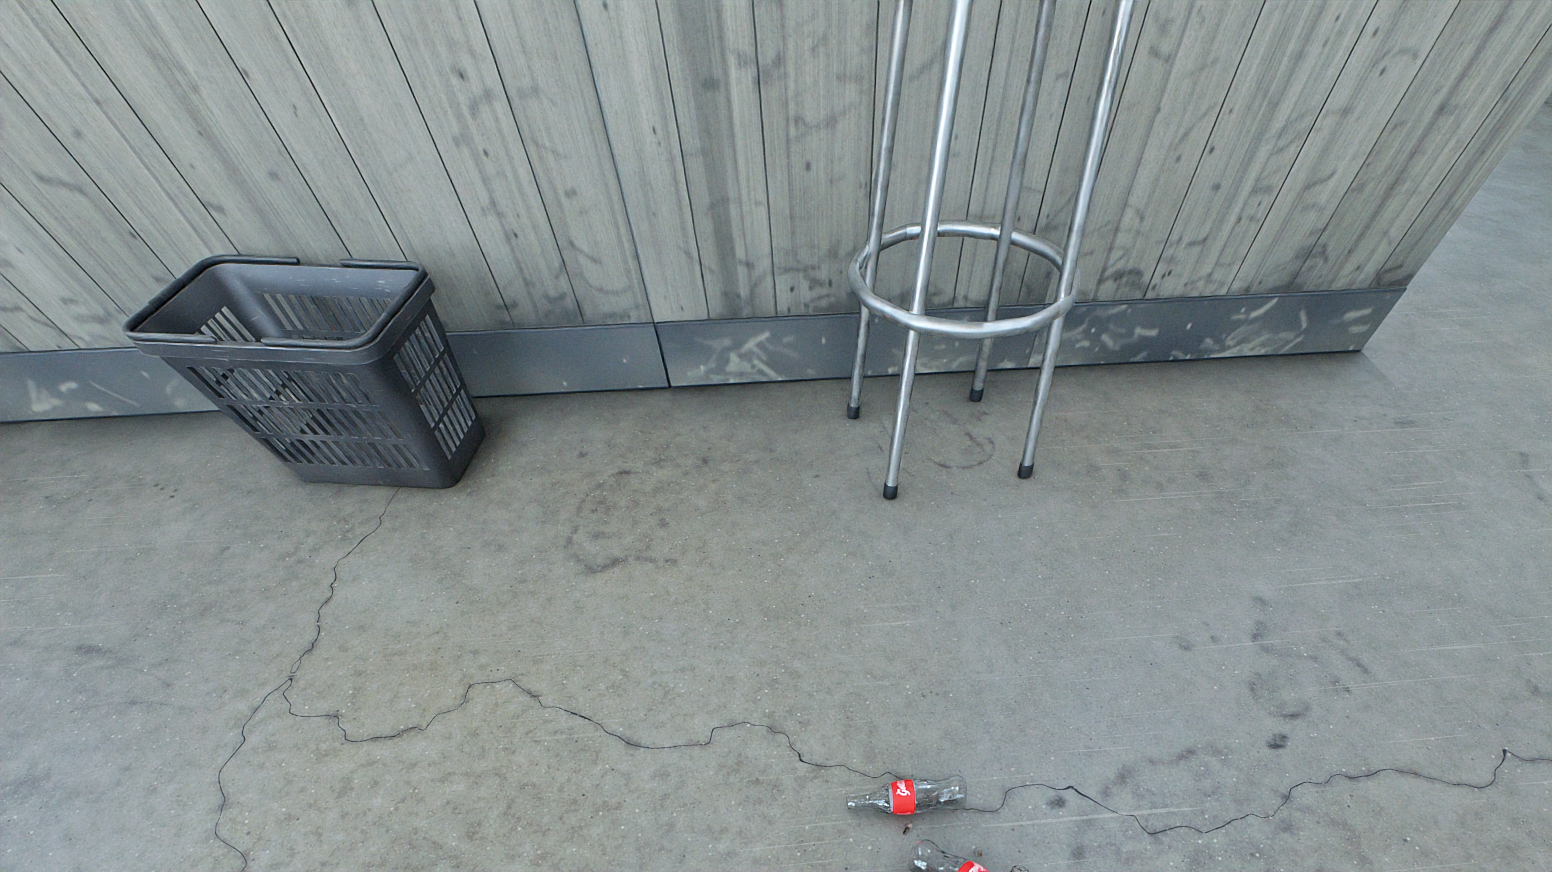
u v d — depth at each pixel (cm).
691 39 77.1
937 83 82.9
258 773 75.2
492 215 90.6
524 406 112.7
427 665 83.5
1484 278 138.4
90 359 101.7
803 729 78.8
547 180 87.7
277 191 85.9
